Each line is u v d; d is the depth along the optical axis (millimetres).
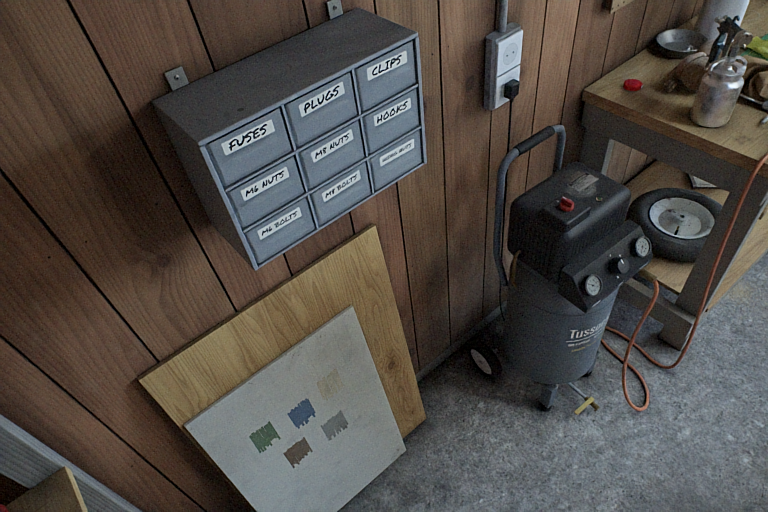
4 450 903
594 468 1742
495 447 1822
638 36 1688
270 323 1235
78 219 833
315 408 1453
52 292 870
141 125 818
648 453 1756
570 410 1882
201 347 1141
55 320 900
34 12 658
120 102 781
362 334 1447
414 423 1878
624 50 1676
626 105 1555
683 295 1827
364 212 1276
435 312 1799
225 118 748
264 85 799
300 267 1233
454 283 1774
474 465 1789
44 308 876
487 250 1802
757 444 1739
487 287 1962
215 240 1029
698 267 1714
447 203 1488
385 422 1694
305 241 1197
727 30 1335
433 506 1716
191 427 1212
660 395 1884
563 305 1475
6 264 799
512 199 1723
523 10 1257
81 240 855
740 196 1394
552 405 1901
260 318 1209
